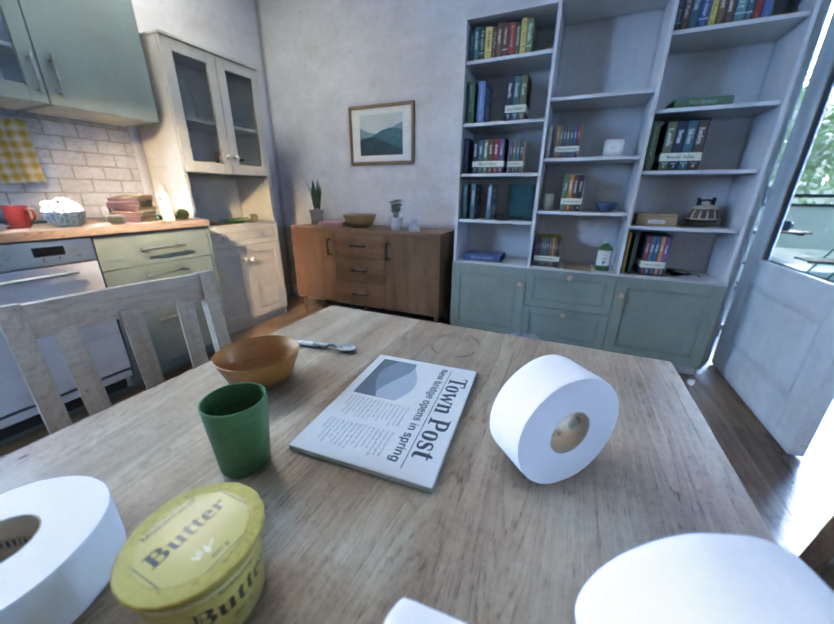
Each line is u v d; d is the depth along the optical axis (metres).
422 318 3.016
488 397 0.559
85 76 1.684
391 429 0.469
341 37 2.615
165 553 0.241
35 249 1.431
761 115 1.732
